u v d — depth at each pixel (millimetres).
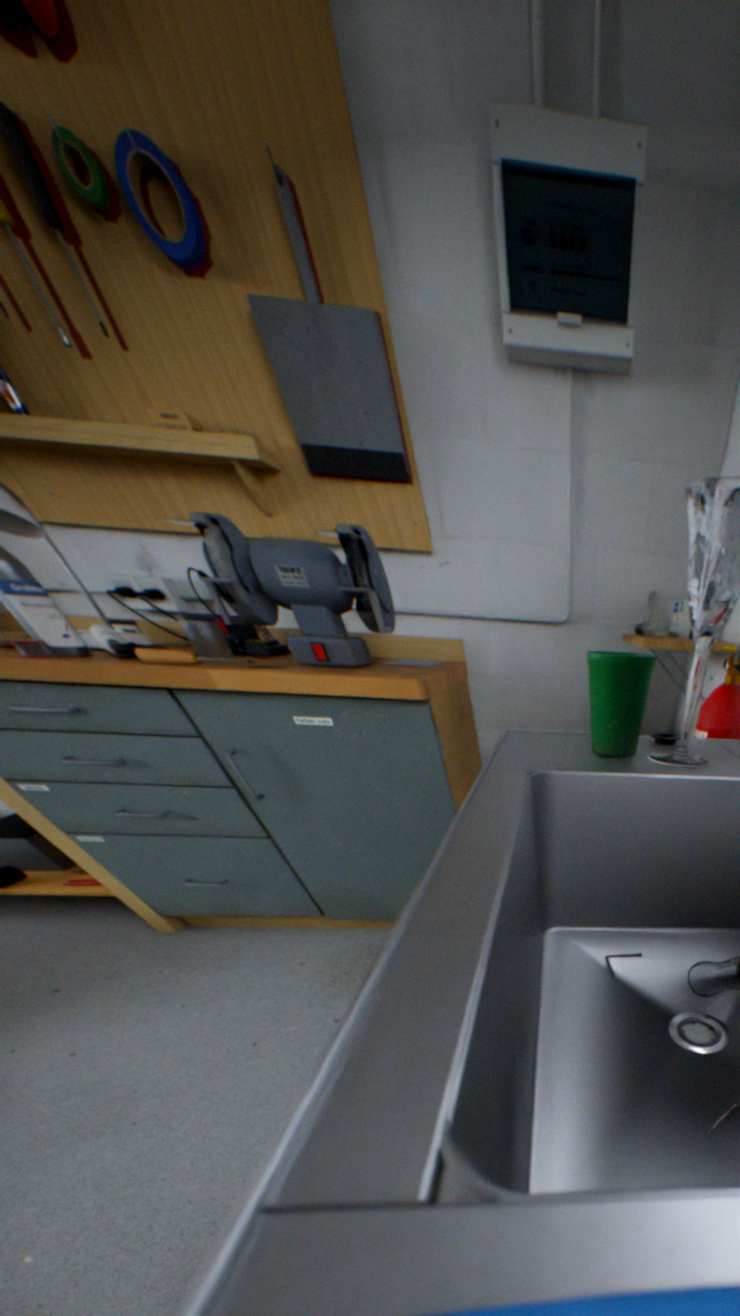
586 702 1408
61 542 1058
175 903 1390
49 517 1011
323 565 859
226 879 1316
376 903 1429
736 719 823
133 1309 709
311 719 958
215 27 627
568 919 564
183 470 962
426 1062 133
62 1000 1234
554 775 401
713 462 1000
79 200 721
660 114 696
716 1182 323
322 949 1479
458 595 1173
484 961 174
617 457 988
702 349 876
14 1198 829
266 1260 91
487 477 1003
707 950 557
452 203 746
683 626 1055
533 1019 405
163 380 866
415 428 941
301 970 1388
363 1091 124
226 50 639
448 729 1095
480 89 676
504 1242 95
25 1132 930
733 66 671
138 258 763
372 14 633
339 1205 100
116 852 1221
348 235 755
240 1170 891
